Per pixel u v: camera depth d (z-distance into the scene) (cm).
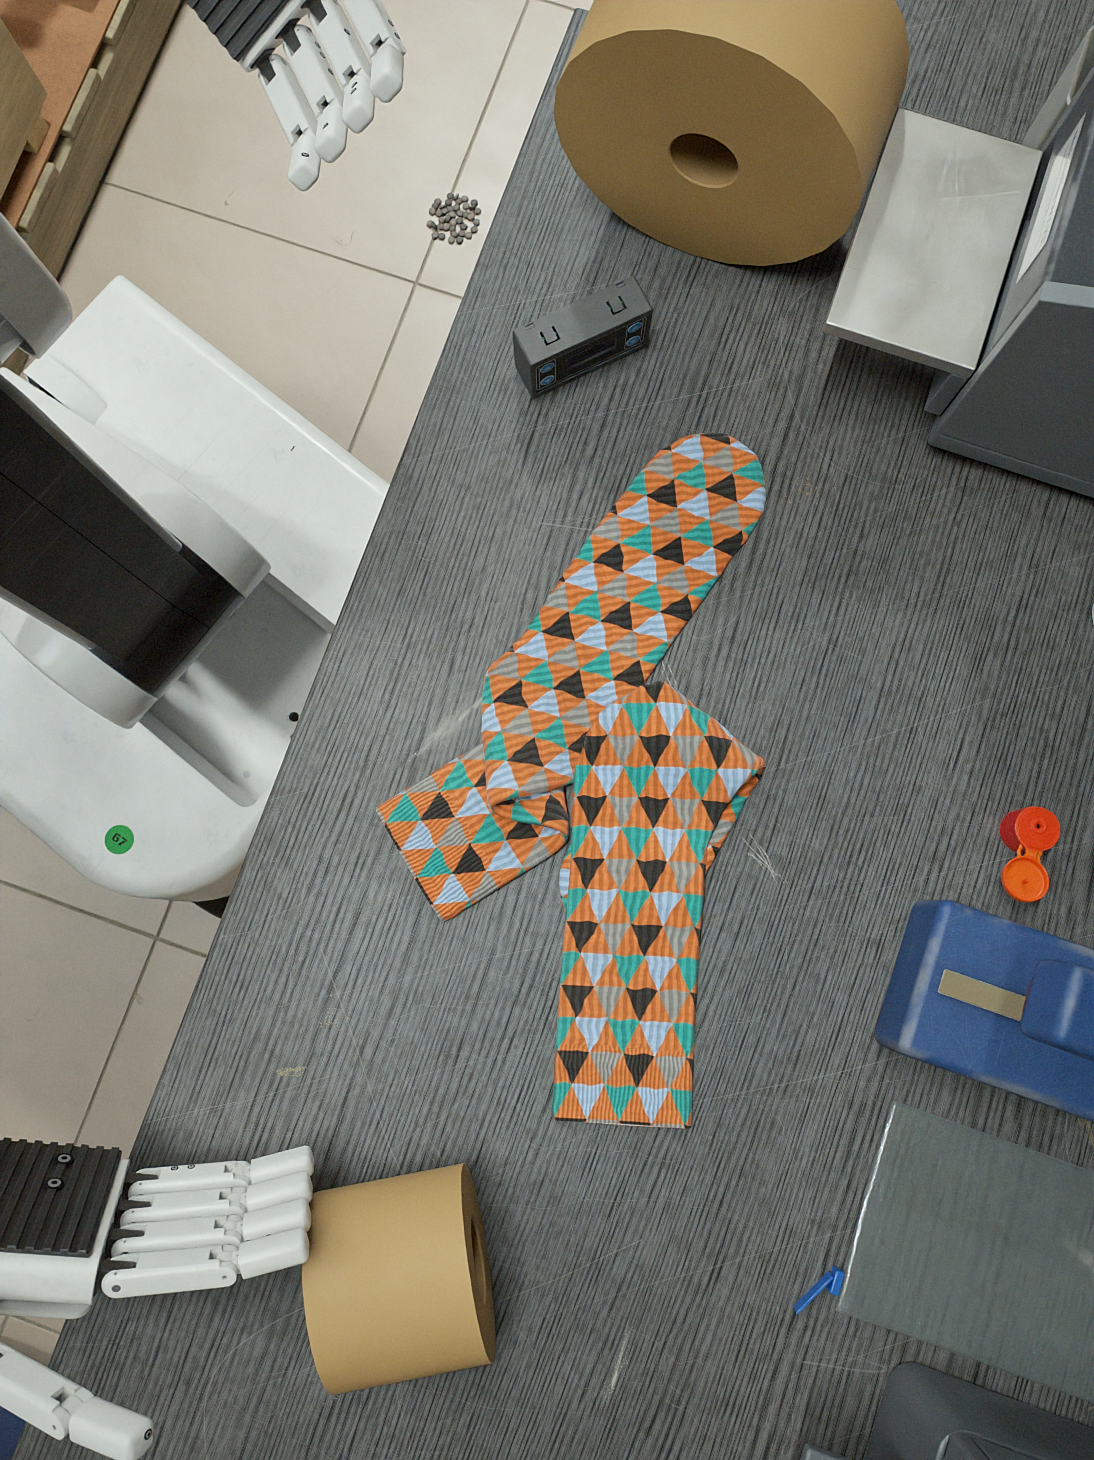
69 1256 48.7
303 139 56.7
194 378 123.5
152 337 124.2
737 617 65.5
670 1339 59.6
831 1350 59.4
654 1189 60.7
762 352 68.0
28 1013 150.5
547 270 68.9
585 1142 61.1
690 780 62.4
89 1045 149.8
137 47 165.1
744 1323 59.7
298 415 123.7
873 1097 61.4
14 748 117.4
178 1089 61.7
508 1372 59.4
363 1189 55.8
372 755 64.4
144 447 122.3
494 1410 59.1
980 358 64.6
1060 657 65.0
